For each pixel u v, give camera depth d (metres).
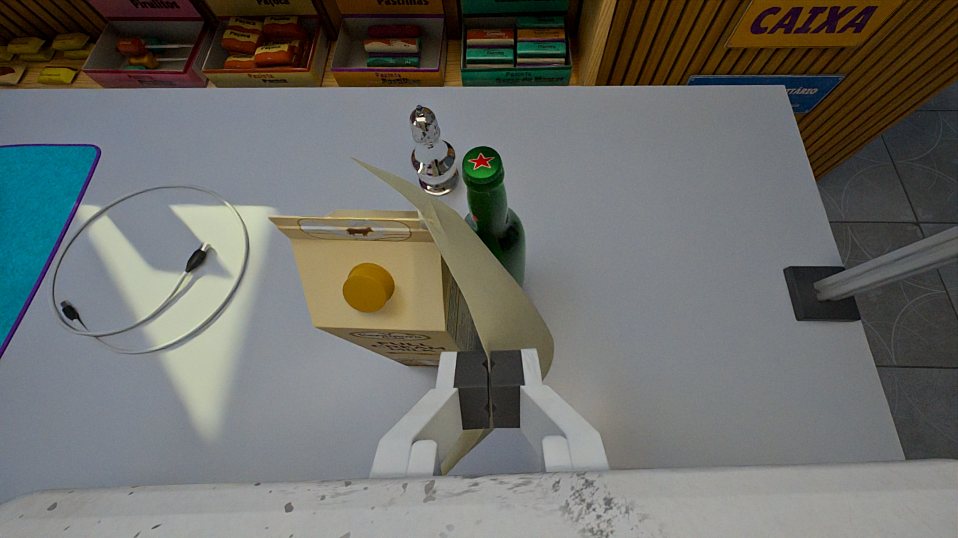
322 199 0.469
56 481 0.366
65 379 0.400
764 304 0.405
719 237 0.434
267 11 0.626
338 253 0.177
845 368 0.380
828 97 0.778
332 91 0.531
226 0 0.610
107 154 0.504
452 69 0.648
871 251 1.172
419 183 0.469
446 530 0.062
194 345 0.409
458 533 0.062
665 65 0.716
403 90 0.527
